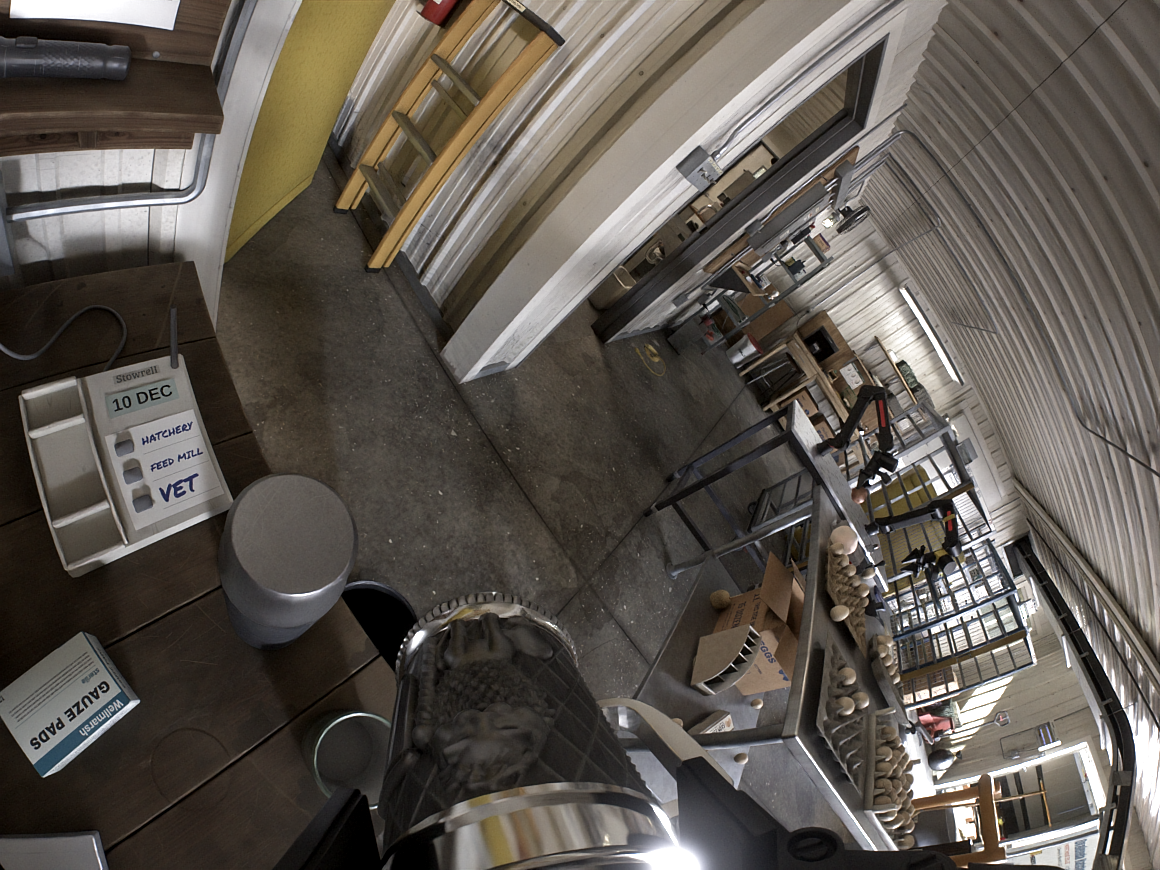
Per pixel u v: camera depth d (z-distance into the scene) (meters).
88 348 0.268
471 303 1.657
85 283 0.279
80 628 0.181
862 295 4.337
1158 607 1.080
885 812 0.623
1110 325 1.004
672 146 1.014
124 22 0.136
